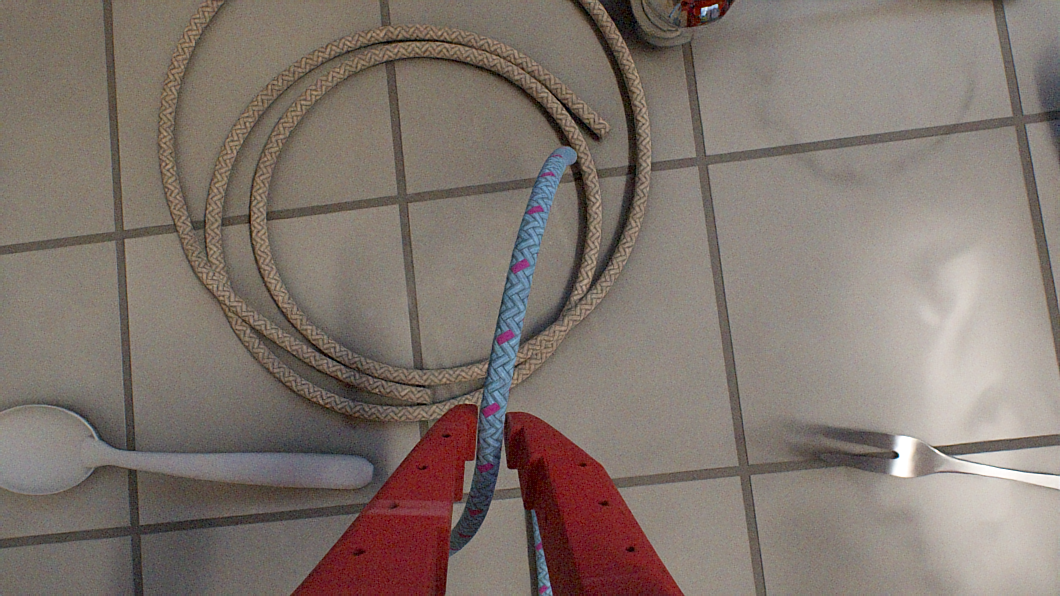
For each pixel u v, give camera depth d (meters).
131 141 0.218
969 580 0.189
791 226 0.200
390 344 0.206
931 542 0.190
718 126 0.205
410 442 0.203
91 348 0.213
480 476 0.120
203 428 0.208
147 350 0.212
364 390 0.206
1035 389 0.192
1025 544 0.188
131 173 0.217
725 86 0.206
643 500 0.197
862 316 0.197
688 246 0.202
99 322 0.214
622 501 0.097
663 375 0.200
